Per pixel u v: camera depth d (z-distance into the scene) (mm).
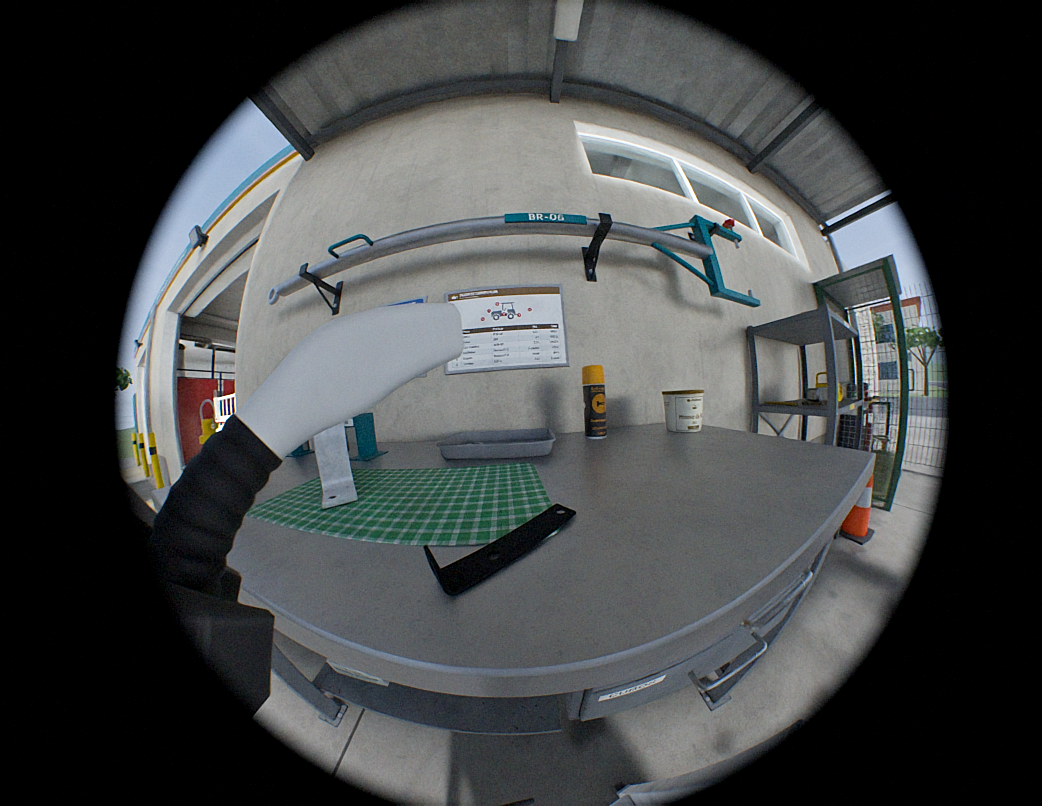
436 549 141
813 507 87
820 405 435
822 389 436
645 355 682
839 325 334
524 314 645
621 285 667
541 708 234
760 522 107
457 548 145
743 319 708
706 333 695
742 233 694
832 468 117
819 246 775
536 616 83
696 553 105
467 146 593
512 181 622
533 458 401
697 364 697
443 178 601
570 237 648
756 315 714
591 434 535
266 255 536
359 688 191
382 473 313
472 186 613
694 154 656
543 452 405
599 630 70
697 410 463
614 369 677
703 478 216
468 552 141
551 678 51
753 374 695
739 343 710
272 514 127
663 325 682
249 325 555
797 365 753
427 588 99
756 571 69
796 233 740
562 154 623
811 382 774
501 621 80
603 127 634
